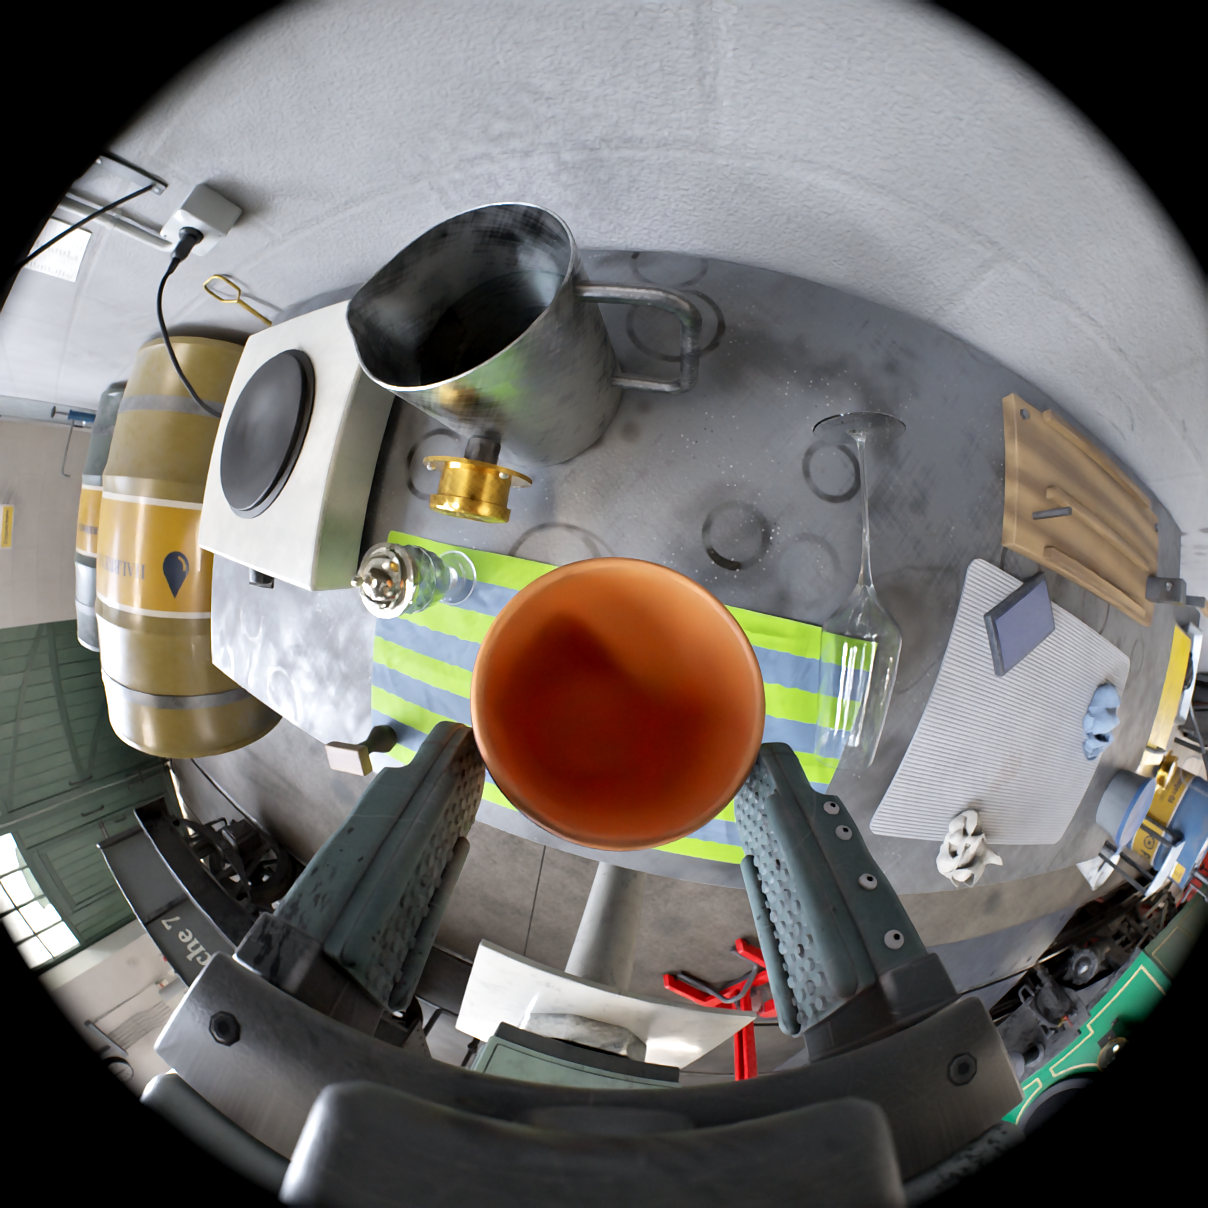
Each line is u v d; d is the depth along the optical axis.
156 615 0.426
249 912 0.976
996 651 0.240
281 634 0.388
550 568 0.318
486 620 0.331
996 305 0.169
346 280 0.348
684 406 0.292
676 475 0.297
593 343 0.201
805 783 0.077
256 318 0.394
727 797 0.083
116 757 1.437
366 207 0.217
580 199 0.233
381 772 0.072
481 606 0.331
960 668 0.259
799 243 0.229
